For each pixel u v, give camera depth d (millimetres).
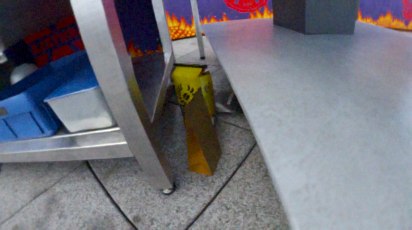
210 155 386
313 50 379
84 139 287
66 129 326
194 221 311
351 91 207
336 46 397
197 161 402
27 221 287
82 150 274
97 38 178
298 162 135
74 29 669
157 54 716
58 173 438
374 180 97
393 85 198
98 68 198
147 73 530
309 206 100
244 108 221
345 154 127
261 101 225
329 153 134
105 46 185
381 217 72
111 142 272
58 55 713
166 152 482
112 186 393
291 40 474
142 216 319
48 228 280
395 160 102
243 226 278
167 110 669
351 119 162
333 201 96
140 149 277
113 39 186
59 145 280
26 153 276
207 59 1110
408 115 138
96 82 271
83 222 303
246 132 503
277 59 347
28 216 300
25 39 625
